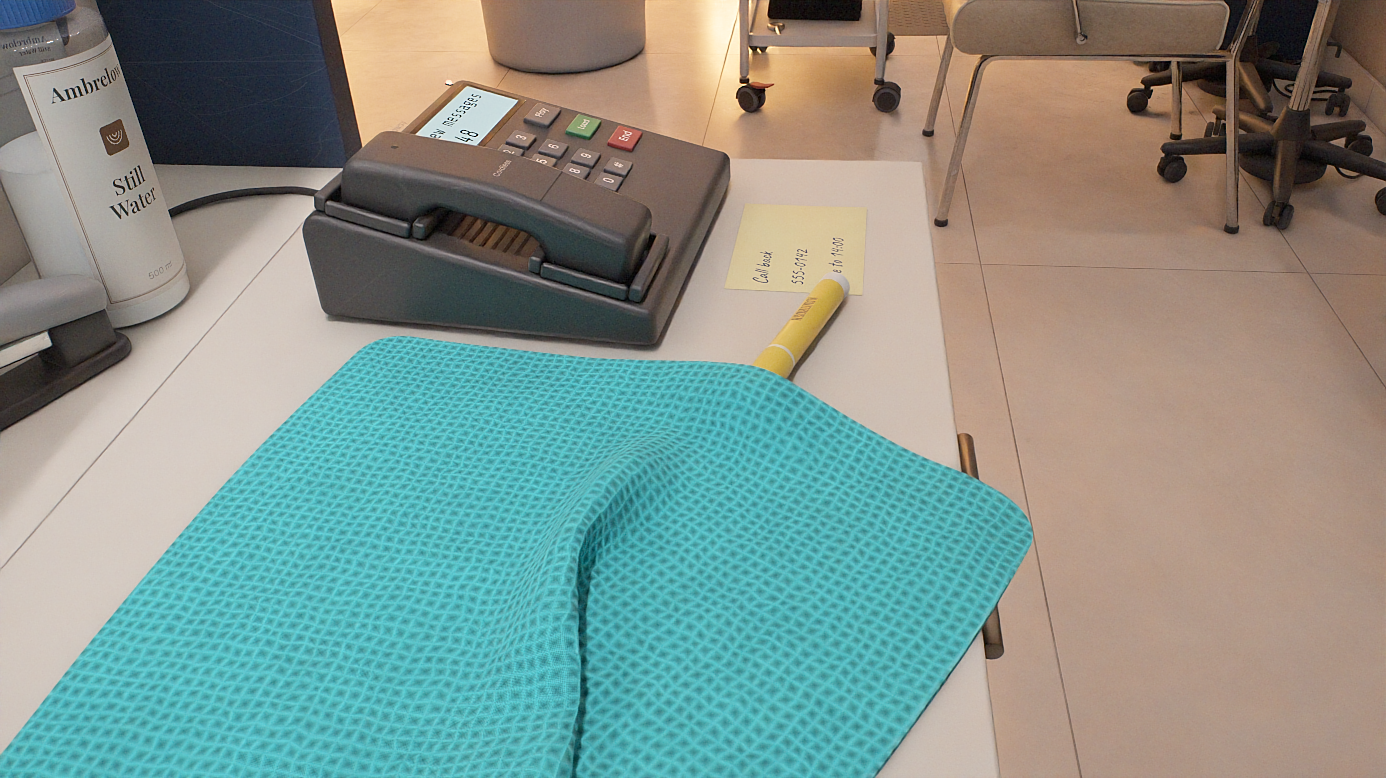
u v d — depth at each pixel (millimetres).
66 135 535
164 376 559
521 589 414
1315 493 1600
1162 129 2676
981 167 2531
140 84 743
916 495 465
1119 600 1442
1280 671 1341
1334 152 2303
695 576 430
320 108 738
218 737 375
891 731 369
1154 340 1934
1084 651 1375
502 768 347
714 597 421
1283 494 1600
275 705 385
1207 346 1914
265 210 710
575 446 499
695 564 436
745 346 566
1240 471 1643
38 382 543
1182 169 2417
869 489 469
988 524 452
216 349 578
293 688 391
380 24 3529
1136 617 1417
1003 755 1256
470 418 518
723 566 434
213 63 728
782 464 482
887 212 683
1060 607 1435
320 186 738
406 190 550
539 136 672
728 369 519
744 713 377
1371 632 1387
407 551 446
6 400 531
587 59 3091
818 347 563
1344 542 1517
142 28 720
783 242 655
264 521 463
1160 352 1903
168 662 402
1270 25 2955
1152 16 2001
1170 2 1991
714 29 3395
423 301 574
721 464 485
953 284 2109
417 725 376
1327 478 1625
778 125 2766
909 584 424
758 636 405
